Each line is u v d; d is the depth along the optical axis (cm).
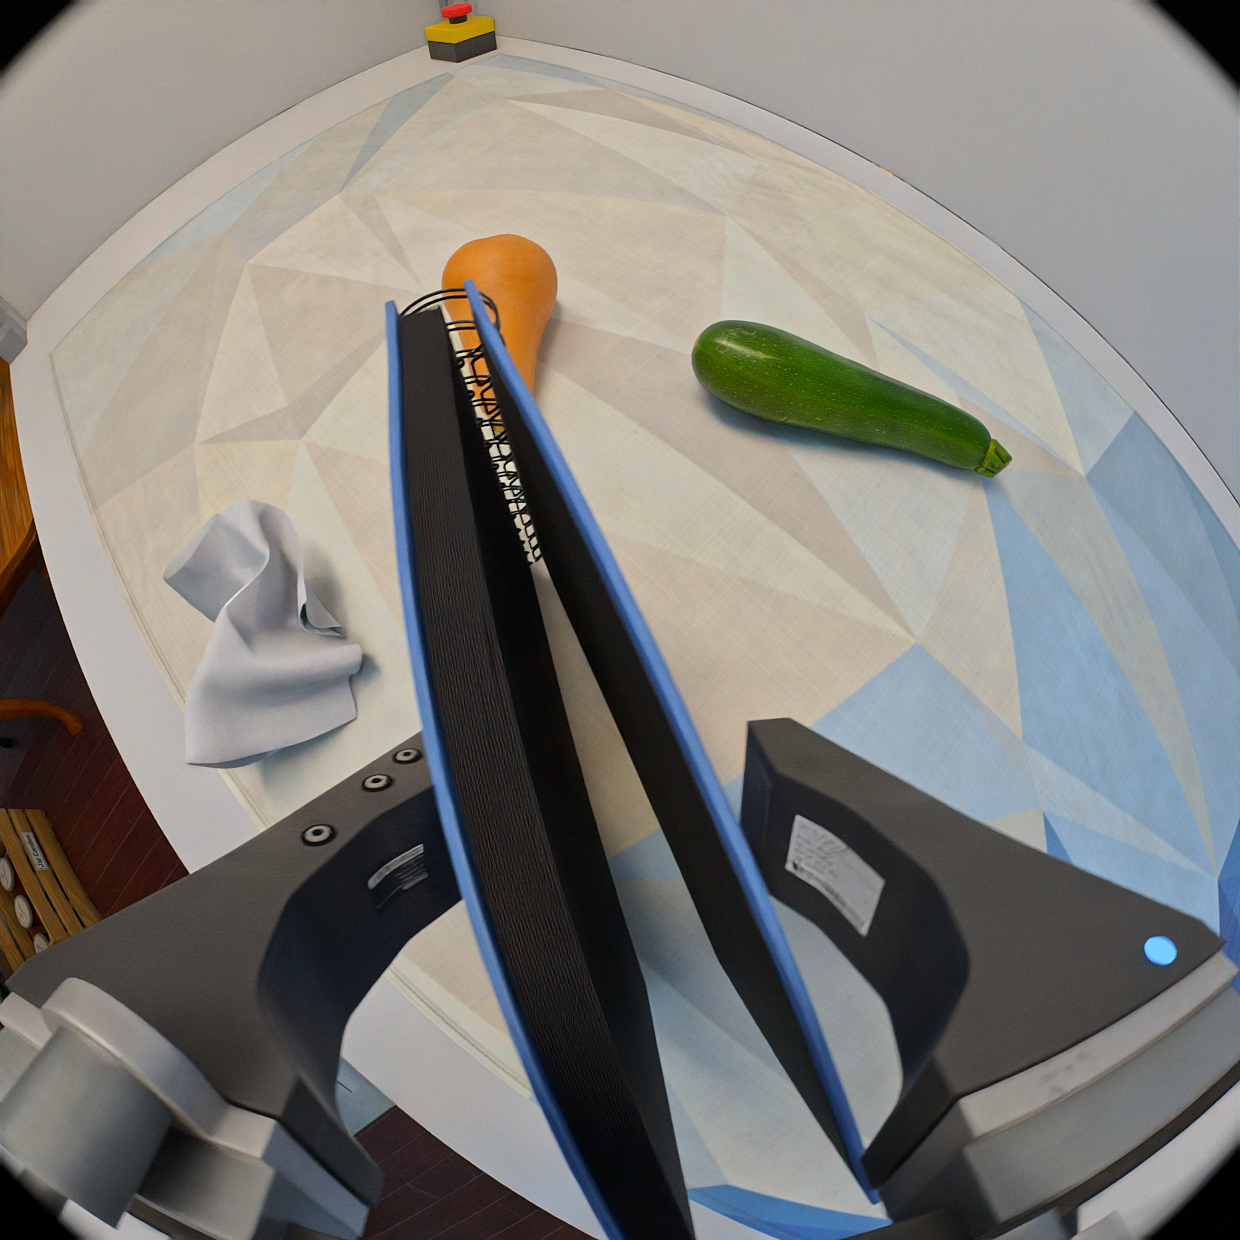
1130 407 32.1
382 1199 70.0
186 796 23.6
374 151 38.5
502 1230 69.3
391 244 33.8
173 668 25.3
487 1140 19.3
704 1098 20.2
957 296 33.7
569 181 35.9
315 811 7.1
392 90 43.5
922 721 25.3
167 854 90.5
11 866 75.1
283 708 22.4
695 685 25.7
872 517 28.2
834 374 25.0
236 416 29.7
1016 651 26.3
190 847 22.8
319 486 28.2
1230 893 21.2
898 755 24.9
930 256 35.0
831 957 22.2
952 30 21.6
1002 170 30.1
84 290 35.7
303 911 5.5
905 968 5.6
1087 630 26.7
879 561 27.5
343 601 26.5
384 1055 20.5
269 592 21.9
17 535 58.6
